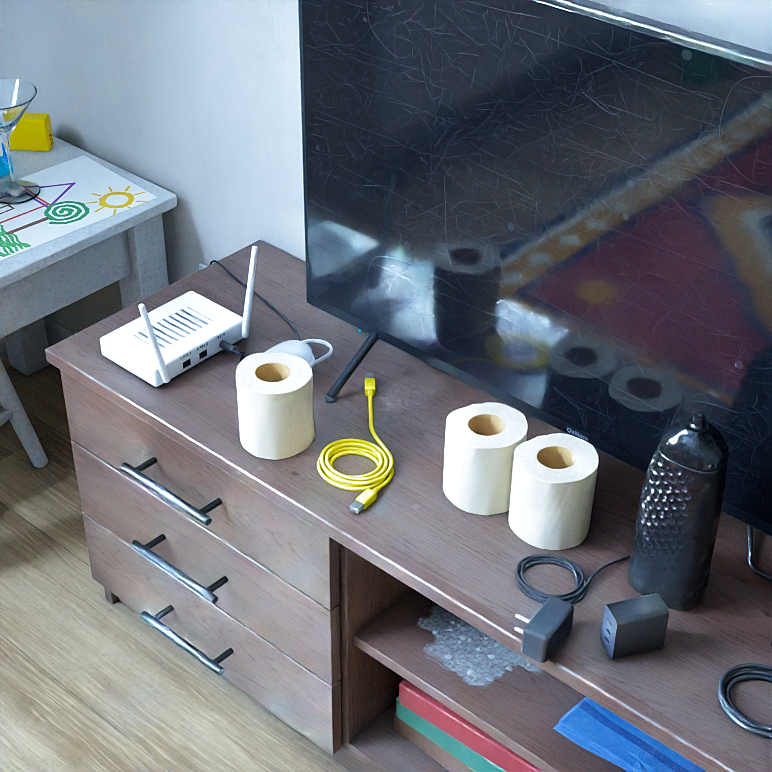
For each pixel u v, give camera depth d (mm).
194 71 2120
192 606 2002
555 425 1702
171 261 2391
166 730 2025
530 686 1732
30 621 2201
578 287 1575
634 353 1562
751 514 1550
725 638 1498
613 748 1644
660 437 1592
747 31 1464
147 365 1848
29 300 2165
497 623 1513
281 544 1760
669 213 1444
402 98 1632
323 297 1899
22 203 2234
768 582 1569
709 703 1424
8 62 2463
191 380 1877
